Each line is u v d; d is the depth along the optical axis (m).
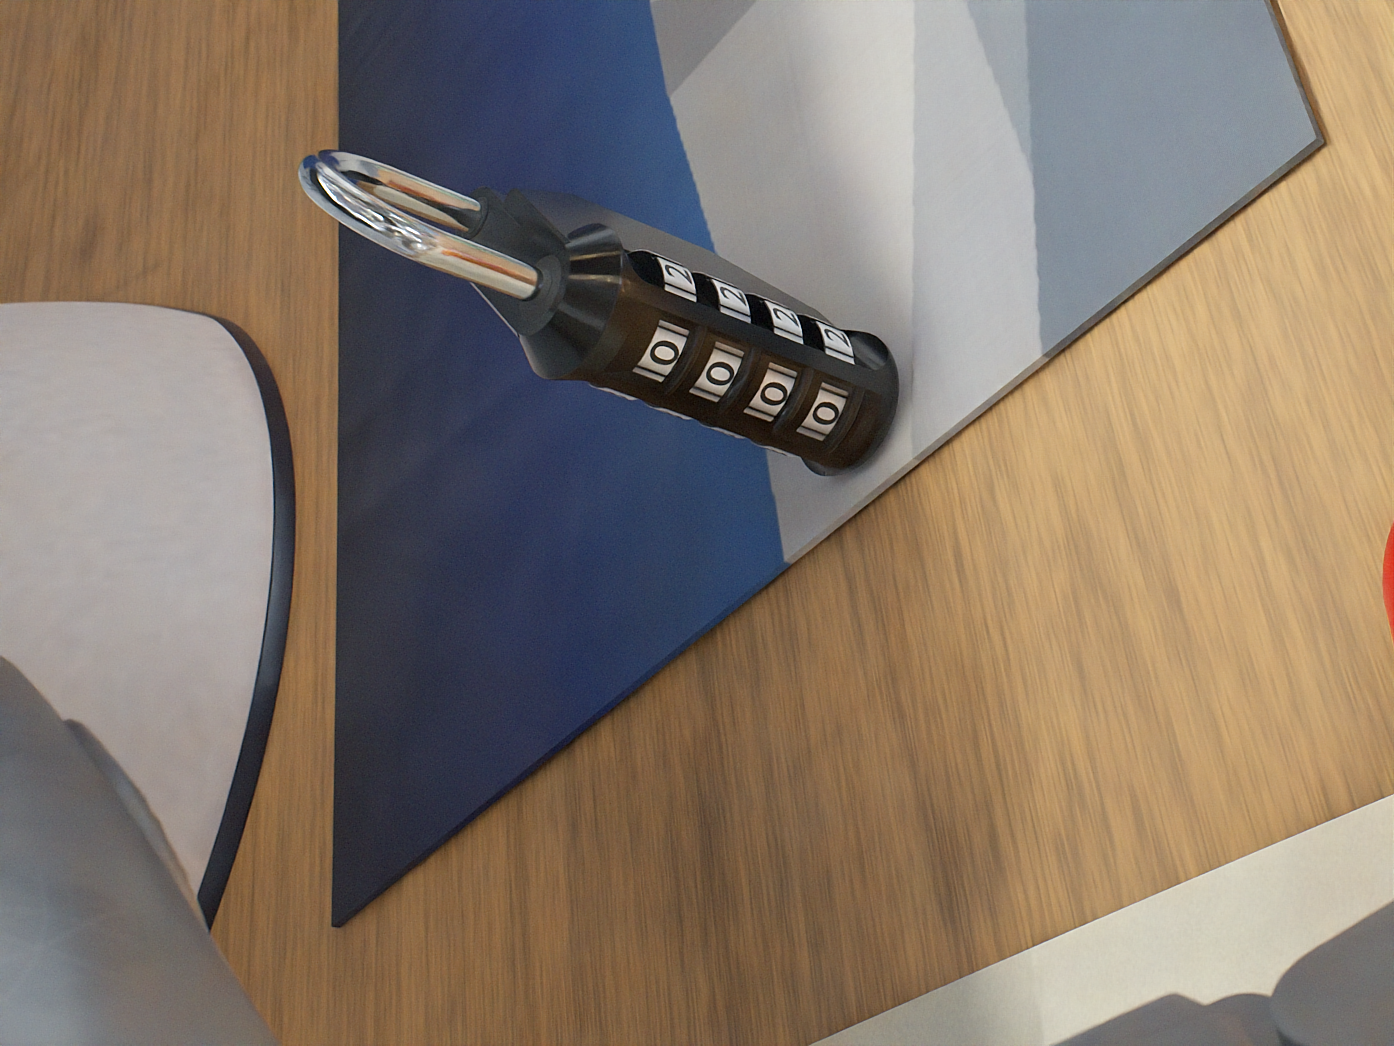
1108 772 0.256
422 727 0.363
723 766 0.307
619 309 0.274
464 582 0.370
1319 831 0.231
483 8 0.442
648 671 0.324
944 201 0.312
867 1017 0.271
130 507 0.414
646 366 0.280
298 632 0.411
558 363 0.276
